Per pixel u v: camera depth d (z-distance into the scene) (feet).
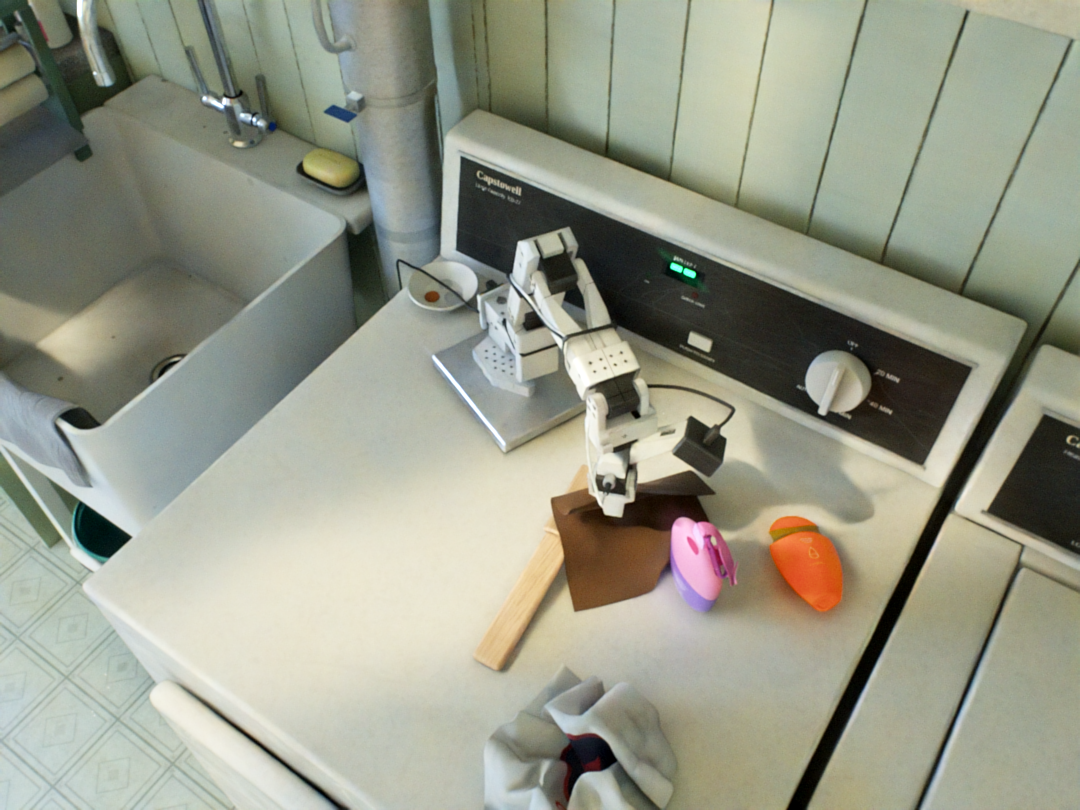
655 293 3.649
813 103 3.247
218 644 3.061
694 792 2.751
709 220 3.478
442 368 3.719
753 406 3.646
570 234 2.954
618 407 2.748
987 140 2.989
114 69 5.571
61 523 6.187
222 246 5.487
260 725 2.934
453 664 3.007
